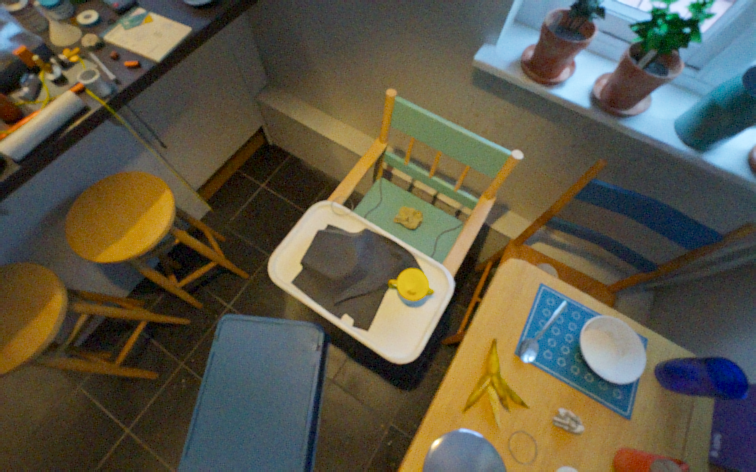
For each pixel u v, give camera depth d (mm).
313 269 766
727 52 708
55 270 1155
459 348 765
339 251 782
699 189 849
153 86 1118
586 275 1150
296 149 1785
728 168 709
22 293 872
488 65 821
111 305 1464
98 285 1347
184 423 1320
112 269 1366
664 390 734
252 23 1312
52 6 899
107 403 1340
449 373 737
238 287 1549
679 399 728
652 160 857
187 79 1214
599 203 900
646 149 842
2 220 940
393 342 745
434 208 1108
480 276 1607
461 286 1584
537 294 812
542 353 756
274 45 1346
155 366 1401
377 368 1424
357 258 776
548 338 770
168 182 1384
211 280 1559
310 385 1103
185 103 1259
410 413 1358
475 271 1617
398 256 817
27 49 804
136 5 958
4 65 851
